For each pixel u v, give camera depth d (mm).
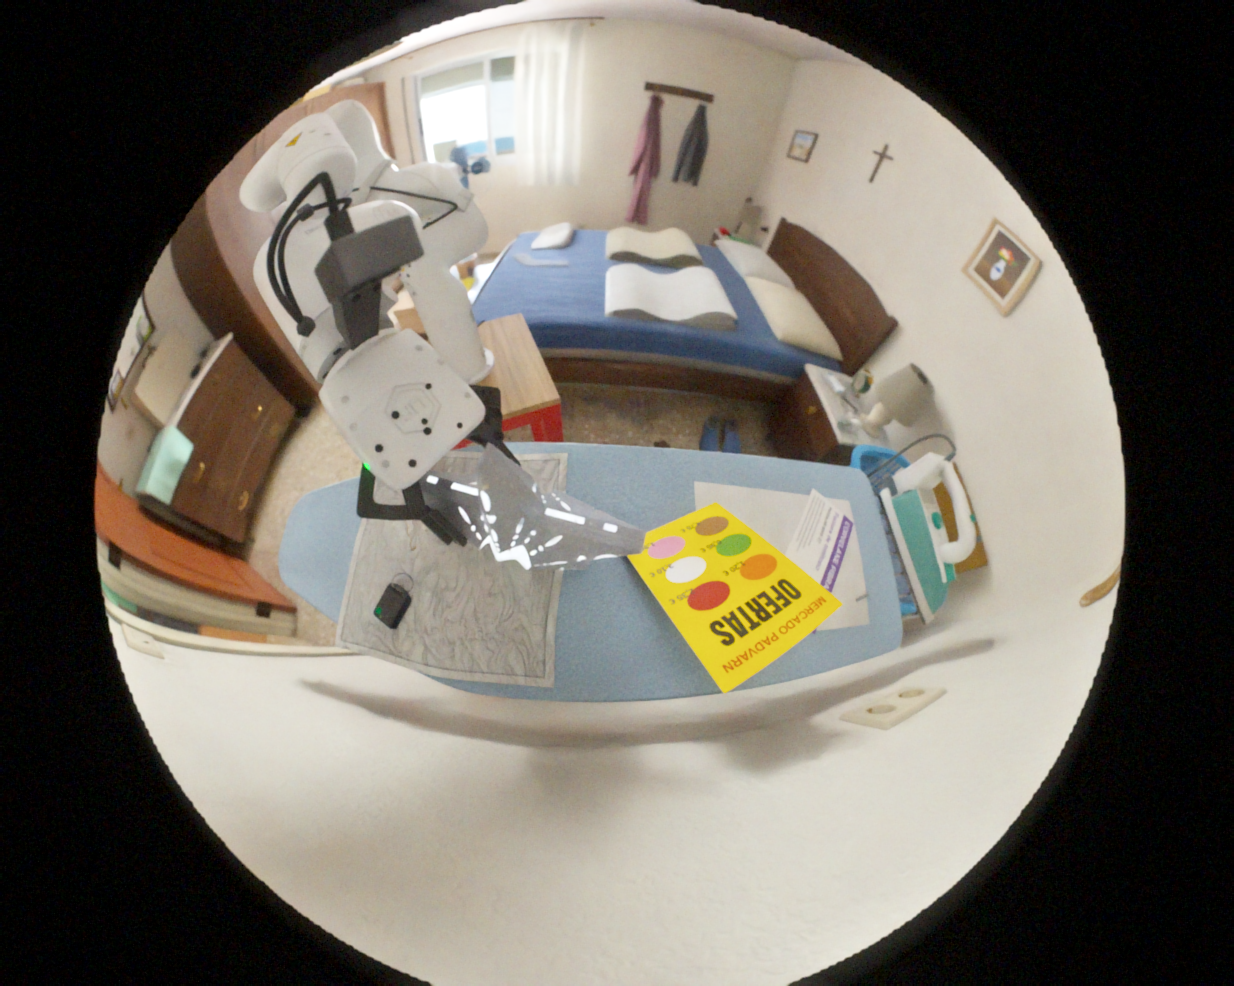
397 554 332
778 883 59
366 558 324
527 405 525
